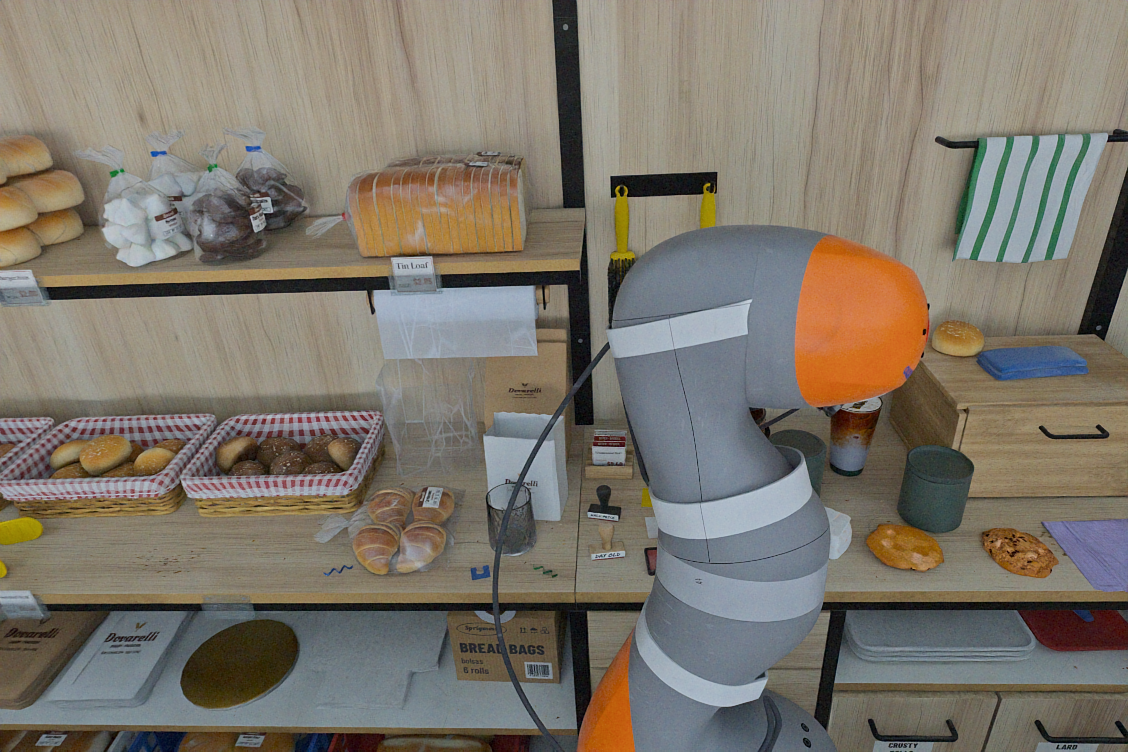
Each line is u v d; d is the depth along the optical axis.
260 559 1.238
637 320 0.534
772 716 0.576
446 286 1.126
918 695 1.230
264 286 1.140
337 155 1.351
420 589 1.156
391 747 1.605
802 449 1.253
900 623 1.296
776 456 0.573
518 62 1.262
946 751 1.285
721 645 0.551
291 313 1.506
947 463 1.209
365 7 1.233
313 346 1.540
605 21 1.226
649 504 1.315
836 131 1.290
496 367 1.424
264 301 1.496
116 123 1.342
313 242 1.233
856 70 1.243
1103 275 1.364
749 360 0.496
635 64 1.255
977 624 1.286
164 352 1.563
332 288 1.137
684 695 0.574
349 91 1.297
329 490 1.306
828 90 1.260
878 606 1.134
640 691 0.596
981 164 1.239
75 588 1.198
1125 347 1.456
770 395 0.512
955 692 1.232
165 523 1.339
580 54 1.251
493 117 1.306
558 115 1.276
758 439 0.571
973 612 1.310
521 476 0.610
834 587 1.116
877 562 1.159
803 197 1.347
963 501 1.187
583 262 1.398
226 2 1.239
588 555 1.207
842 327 0.473
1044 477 1.251
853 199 1.344
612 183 1.346
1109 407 1.183
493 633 1.353
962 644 1.249
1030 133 1.277
